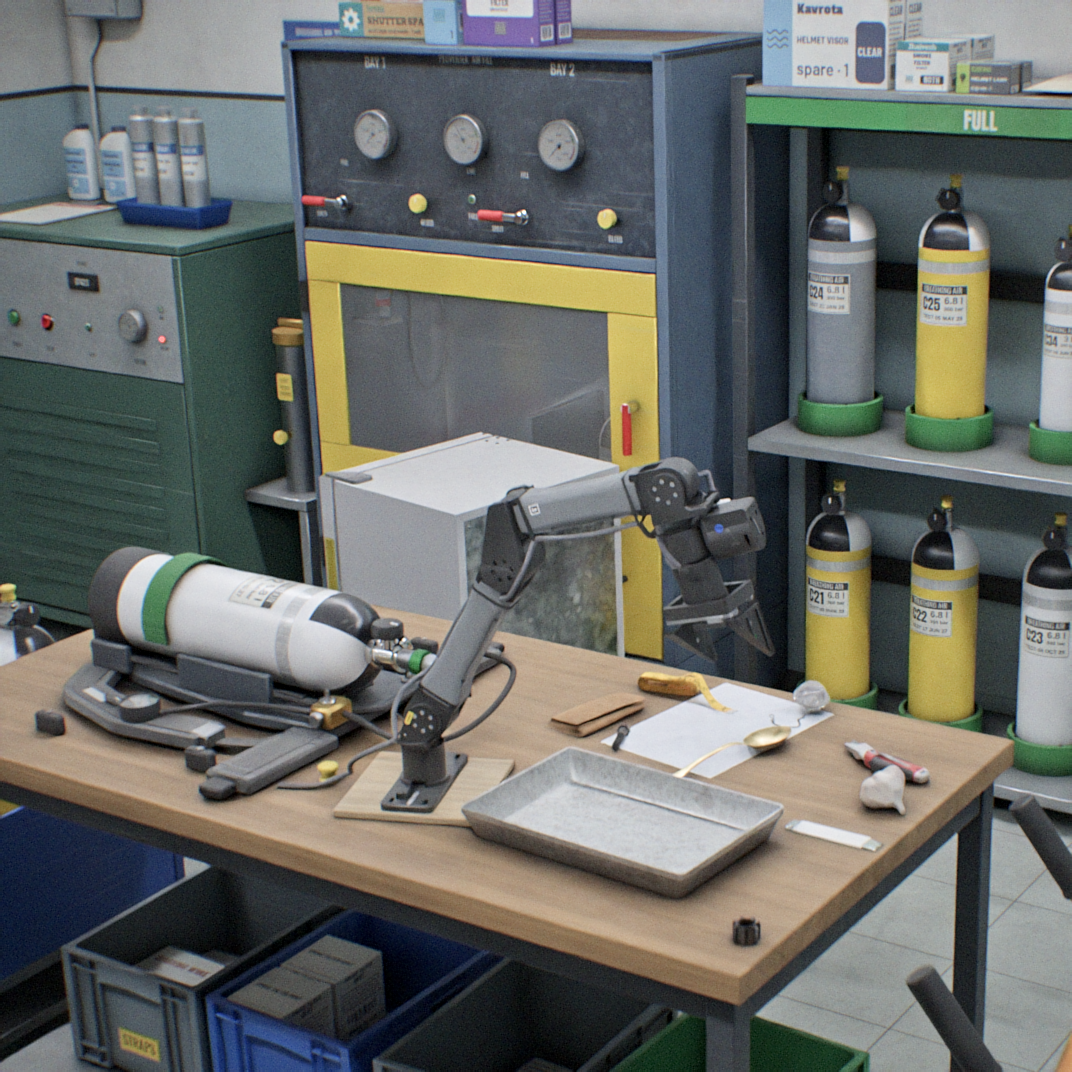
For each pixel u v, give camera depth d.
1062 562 4.640
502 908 2.588
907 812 2.815
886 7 4.349
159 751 3.069
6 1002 3.812
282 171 5.883
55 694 3.292
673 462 2.638
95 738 3.120
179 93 6.008
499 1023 3.381
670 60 4.482
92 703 3.176
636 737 3.077
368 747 3.065
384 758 2.998
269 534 5.723
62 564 5.868
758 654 5.289
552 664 3.368
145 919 3.603
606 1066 3.130
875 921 4.349
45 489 5.805
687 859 2.688
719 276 4.809
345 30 5.102
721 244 4.792
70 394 5.635
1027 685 4.758
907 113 4.360
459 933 2.678
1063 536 4.636
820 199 4.933
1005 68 4.247
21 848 3.664
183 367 5.367
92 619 3.319
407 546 4.387
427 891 2.652
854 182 4.921
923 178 4.822
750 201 4.653
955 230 4.529
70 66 6.208
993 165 4.719
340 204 5.049
